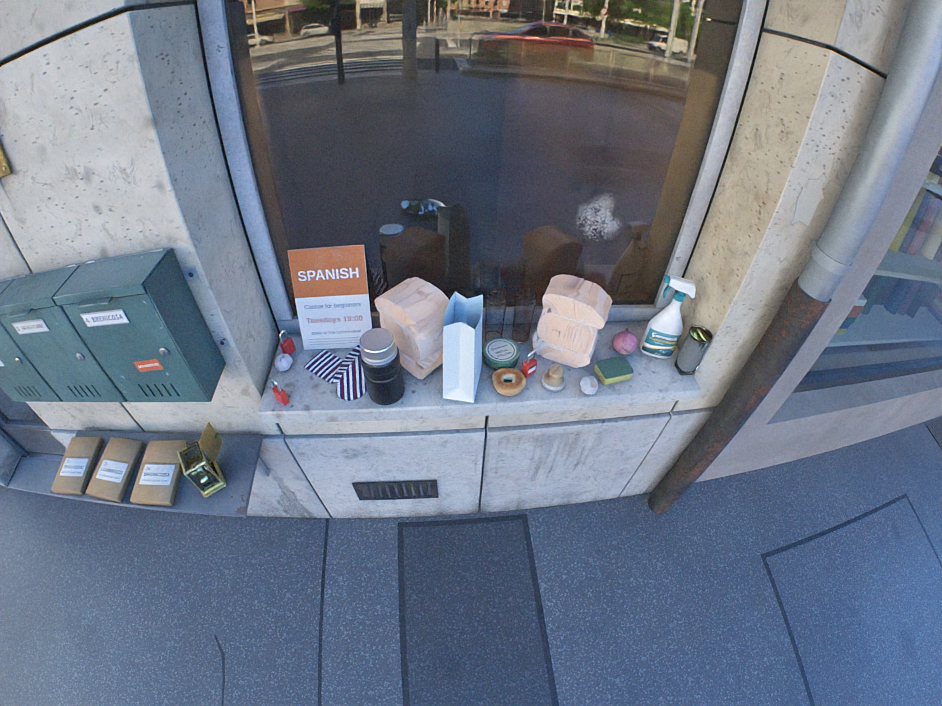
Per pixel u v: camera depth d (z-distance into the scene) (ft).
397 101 5.283
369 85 5.052
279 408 3.275
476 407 3.446
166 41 1.598
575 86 6.586
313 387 3.461
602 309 3.364
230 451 3.496
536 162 7.645
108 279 1.962
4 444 4.554
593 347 3.724
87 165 1.711
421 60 4.896
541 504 5.474
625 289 7.278
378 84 5.062
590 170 7.846
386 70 4.933
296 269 3.395
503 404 3.465
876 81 1.754
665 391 3.632
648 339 3.827
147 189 1.940
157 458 3.240
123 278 1.968
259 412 3.234
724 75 2.555
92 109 1.496
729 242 3.146
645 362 3.878
